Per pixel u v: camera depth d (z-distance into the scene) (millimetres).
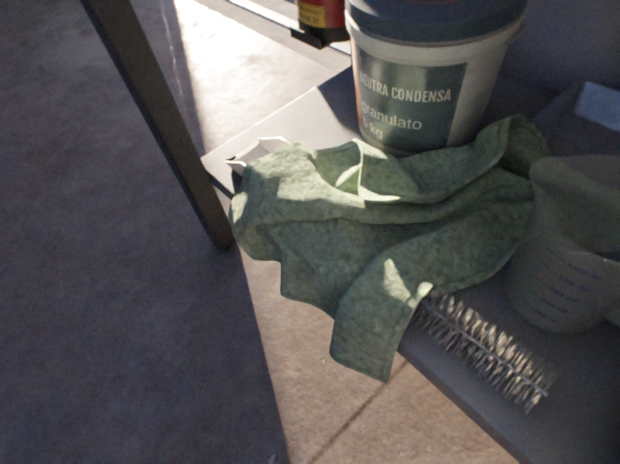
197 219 797
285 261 517
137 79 460
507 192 499
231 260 727
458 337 386
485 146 519
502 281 447
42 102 1137
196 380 599
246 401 572
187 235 775
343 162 585
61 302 712
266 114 985
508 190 497
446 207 488
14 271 768
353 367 483
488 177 490
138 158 935
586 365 384
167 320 666
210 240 761
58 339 667
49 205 870
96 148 977
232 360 612
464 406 384
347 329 448
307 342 616
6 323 698
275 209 497
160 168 905
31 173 945
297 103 695
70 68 1243
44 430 579
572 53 606
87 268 752
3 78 1251
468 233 466
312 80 1054
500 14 409
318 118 663
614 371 378
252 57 1161
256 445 536
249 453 531
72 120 1064
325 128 645
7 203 890
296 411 557
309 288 526
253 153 624
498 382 373
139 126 1013
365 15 440
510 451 364
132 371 619
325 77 1056
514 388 356
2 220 858
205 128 978
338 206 468
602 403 363
